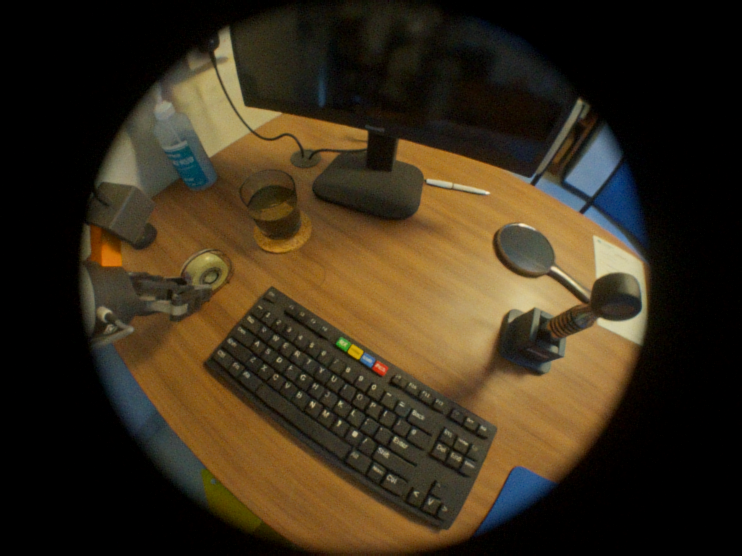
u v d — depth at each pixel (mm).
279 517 240
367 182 475
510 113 292
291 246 407
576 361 339
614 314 209
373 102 344
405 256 414
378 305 371
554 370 332
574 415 301
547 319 313
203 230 424
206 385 306
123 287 202
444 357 338
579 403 309
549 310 378
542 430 294
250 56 334
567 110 259
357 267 400
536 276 402
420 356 338
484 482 265
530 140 308
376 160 481
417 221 452
